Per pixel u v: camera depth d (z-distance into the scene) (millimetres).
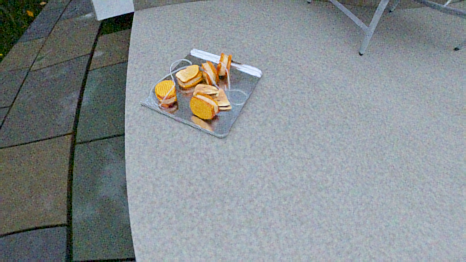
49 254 766
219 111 1041
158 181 878
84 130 1148
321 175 904
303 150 972
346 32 1609
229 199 846
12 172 974
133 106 1089
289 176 902
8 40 1738
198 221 795
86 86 1344
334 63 1336
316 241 747
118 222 886
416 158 946
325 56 1372
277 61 1306
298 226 785
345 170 916
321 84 1213
